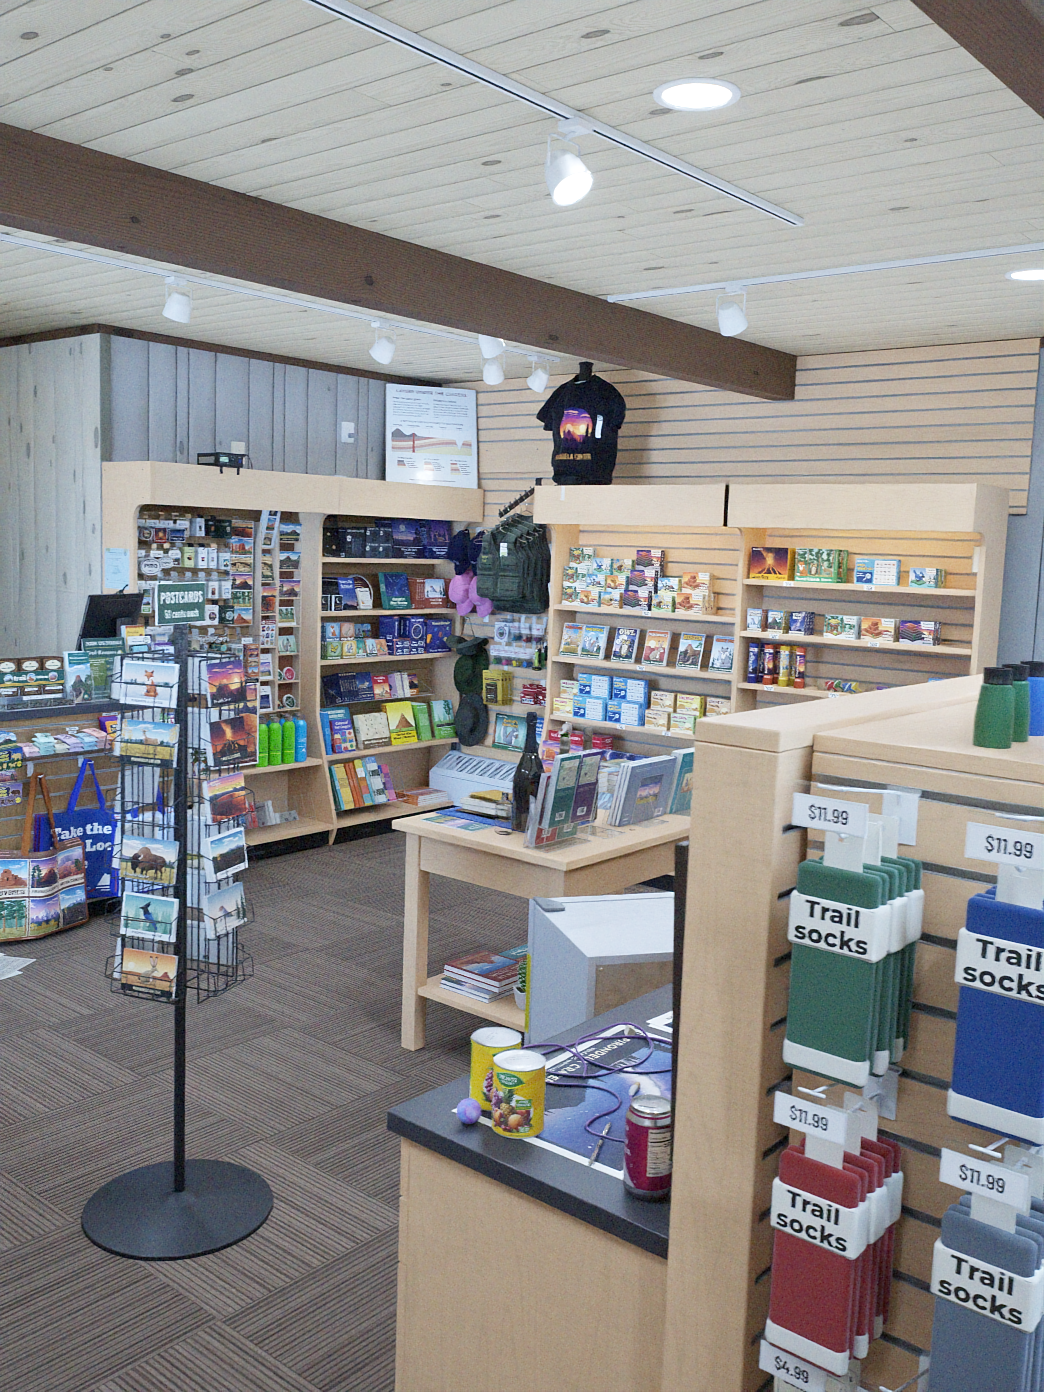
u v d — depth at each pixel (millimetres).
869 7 2303
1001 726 1330
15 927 5171
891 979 1235
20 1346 2657
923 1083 1325
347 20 2390
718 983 1414
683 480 6842
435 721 7841
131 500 6044
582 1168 1690
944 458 5917
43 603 6622
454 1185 1782
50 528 6526
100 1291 2859
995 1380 1144
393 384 7601
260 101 2908
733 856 1390
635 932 2883
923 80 2641
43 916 5231
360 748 7354
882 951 1204
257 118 3027
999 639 5814
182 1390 2538
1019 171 3234
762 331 5695
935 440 5927
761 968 1376
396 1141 3621
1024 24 1837
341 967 5075
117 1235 3060
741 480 6611
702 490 6023
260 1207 3213
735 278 4612
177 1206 3173
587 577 6796
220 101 2918
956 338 5702
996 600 5500
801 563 5917
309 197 3717
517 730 7695
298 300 5307
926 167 3228
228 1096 3874
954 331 5530
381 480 7650
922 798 1309
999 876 1126
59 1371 2582
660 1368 1566
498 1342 1746
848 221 3773
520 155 3244
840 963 1217
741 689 6209
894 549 5816
